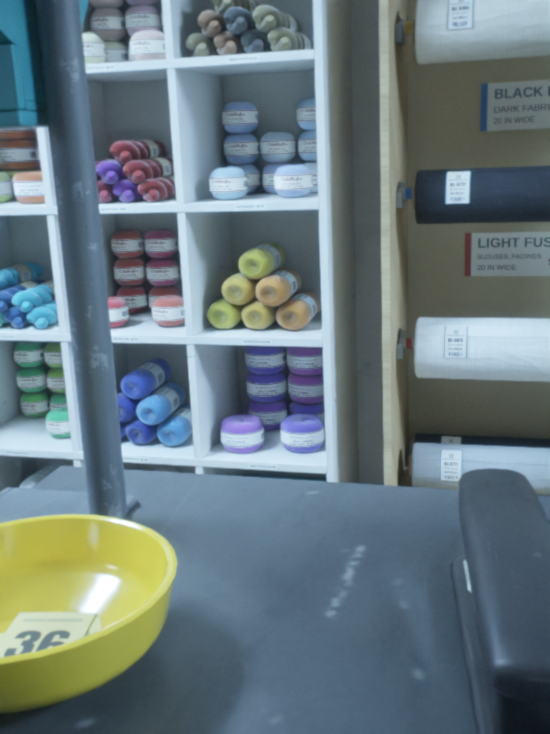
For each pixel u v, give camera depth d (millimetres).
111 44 2101
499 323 1921
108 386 482
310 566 448
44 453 2178
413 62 2038
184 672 364
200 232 2024
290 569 446
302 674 360
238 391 2342
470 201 1837
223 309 2019
